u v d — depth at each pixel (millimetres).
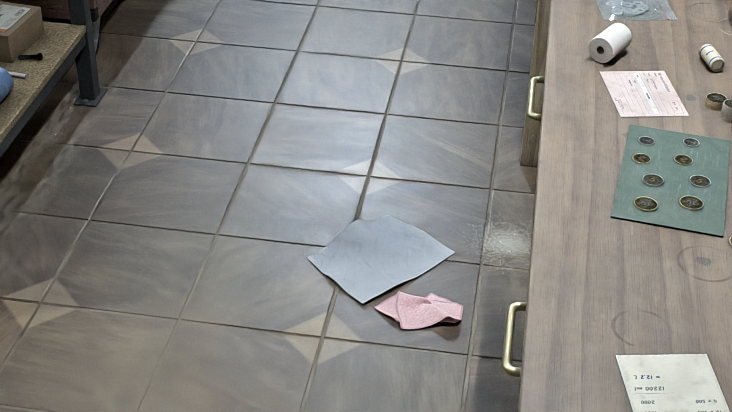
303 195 2762
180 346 2334
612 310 1233
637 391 1135
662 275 1282
